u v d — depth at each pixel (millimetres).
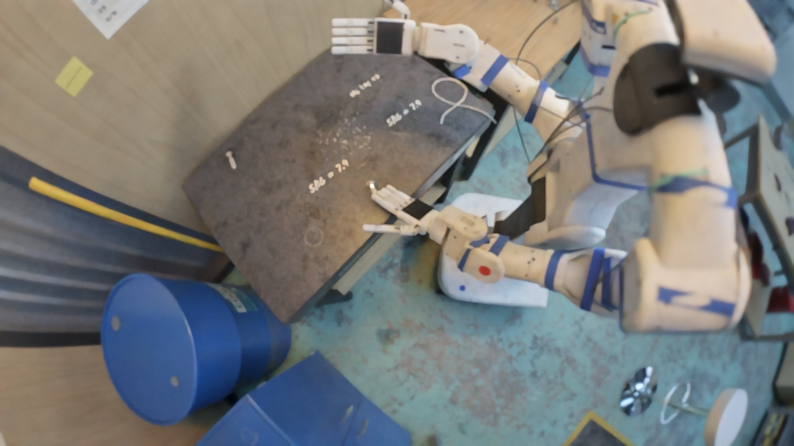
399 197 774
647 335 1530
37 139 315
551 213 597
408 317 1607
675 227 208
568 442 1373
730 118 2031
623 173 311
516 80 554
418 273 1667
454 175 1370
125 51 422
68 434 353
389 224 854
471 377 1517
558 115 528
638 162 269
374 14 1025
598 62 409
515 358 1538
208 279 1507
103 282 905
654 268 222
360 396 1386
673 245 211
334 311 1615
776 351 1320
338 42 532
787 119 1991
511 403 1470
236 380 983
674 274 210
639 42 249
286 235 787
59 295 670
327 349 1562
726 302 170
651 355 1492
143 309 778
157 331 762
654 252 235
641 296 226
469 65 569
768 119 2119
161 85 578
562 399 1460
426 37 507
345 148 849
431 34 502
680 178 201
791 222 738
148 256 1090
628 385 1436
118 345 738
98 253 814
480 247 656
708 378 1389
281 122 876
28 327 478
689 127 198
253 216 801
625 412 1390
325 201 810
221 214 803
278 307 738
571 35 1013
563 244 592
